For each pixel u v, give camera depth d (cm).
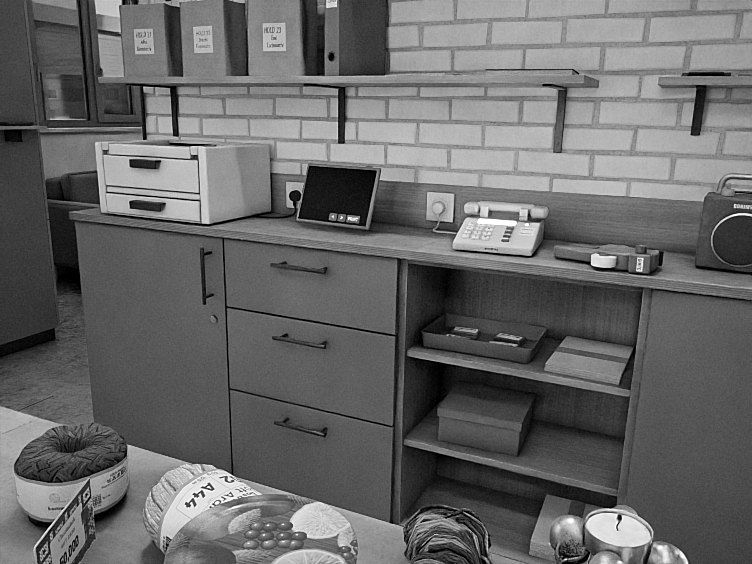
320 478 194.3
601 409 186.6
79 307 420.3
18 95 324.5
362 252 169.8
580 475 165.9
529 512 195.3
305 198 191.4
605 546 38.1
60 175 484.7
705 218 147.0
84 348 348.7
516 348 166.7
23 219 335.4
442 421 180.2
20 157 329.6
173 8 207.8
